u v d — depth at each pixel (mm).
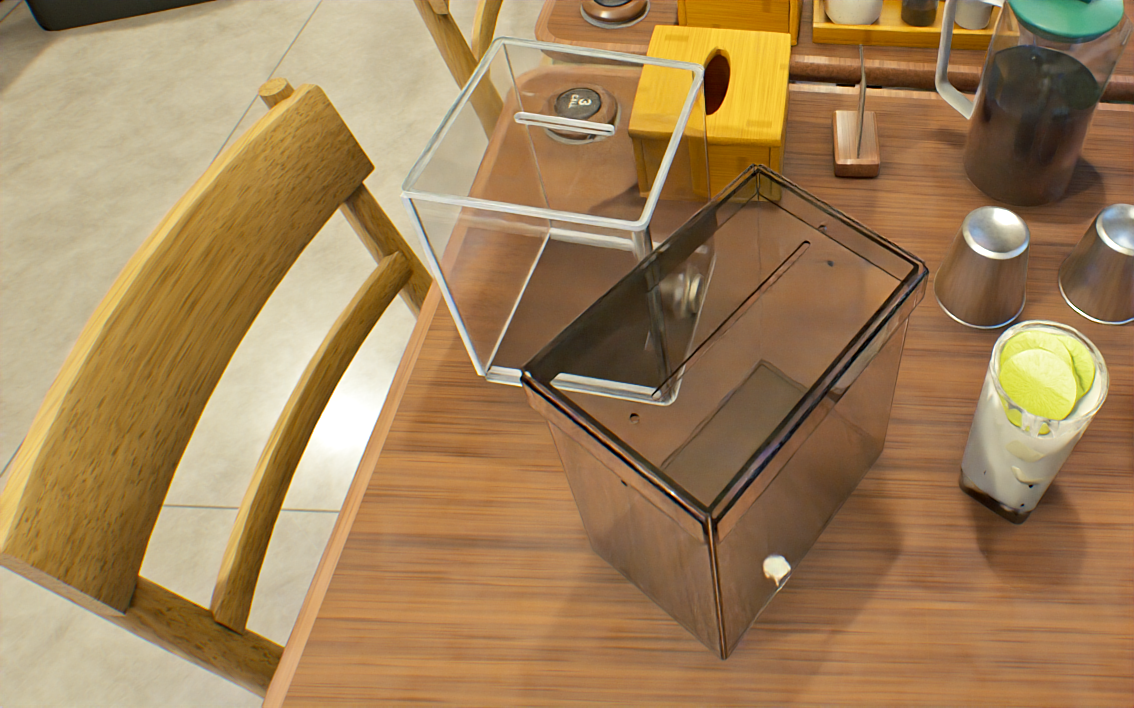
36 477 543
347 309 855
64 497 559
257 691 725
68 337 1462
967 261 699
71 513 562
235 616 690
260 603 1222
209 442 1364
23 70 1851
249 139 729
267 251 749
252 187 731
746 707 540
